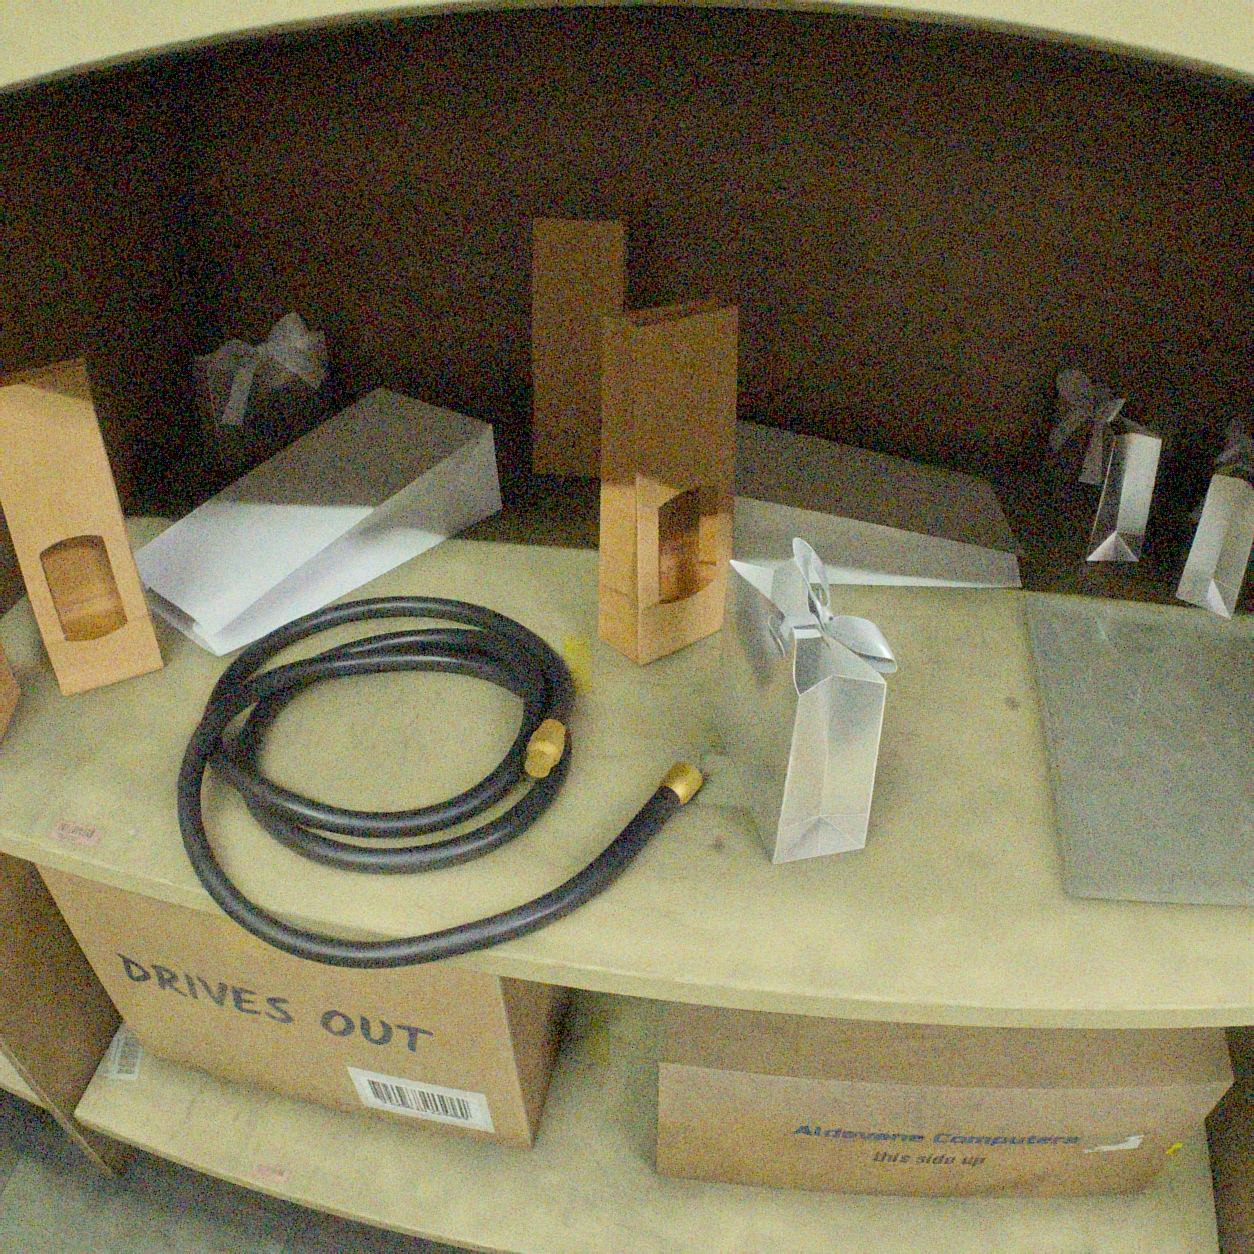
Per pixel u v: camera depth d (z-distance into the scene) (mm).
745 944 438
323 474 709
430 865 465
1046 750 542
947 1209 680
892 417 845
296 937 427
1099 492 688
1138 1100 584
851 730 448
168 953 661
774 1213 688
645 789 521
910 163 725
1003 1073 596
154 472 836
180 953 657
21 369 636
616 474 564
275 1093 760
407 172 791
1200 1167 676
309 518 672
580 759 540
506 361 874
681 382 530
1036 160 702
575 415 789
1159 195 694
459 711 572
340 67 744
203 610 611
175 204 794
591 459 806
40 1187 746
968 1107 606
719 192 765
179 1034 735
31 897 687
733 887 466
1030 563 709
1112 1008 396
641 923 448
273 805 476
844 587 680
